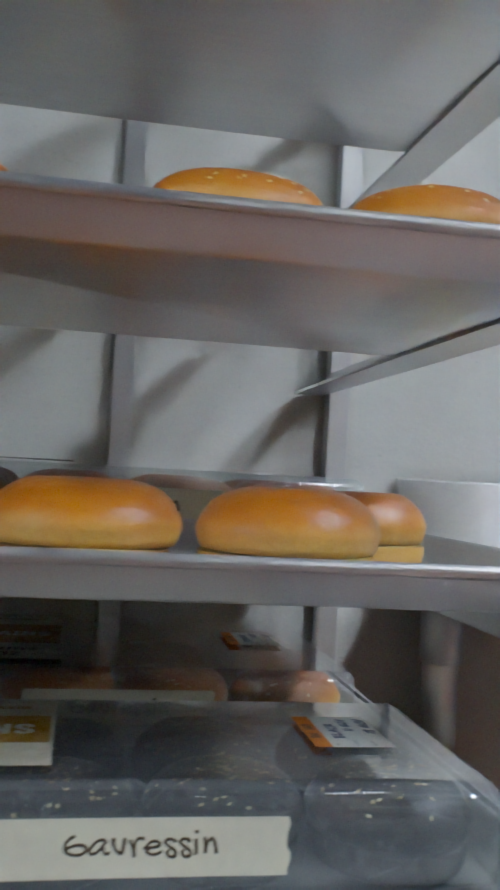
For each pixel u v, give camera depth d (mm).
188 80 658
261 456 1128
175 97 689
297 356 1137
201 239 450
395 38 581
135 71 649
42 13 575
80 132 1094
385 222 451
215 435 1119
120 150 1102
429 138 734
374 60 612
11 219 435
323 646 1105
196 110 711
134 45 610
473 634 1172
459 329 625
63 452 1088
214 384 1119
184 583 446
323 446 1124
